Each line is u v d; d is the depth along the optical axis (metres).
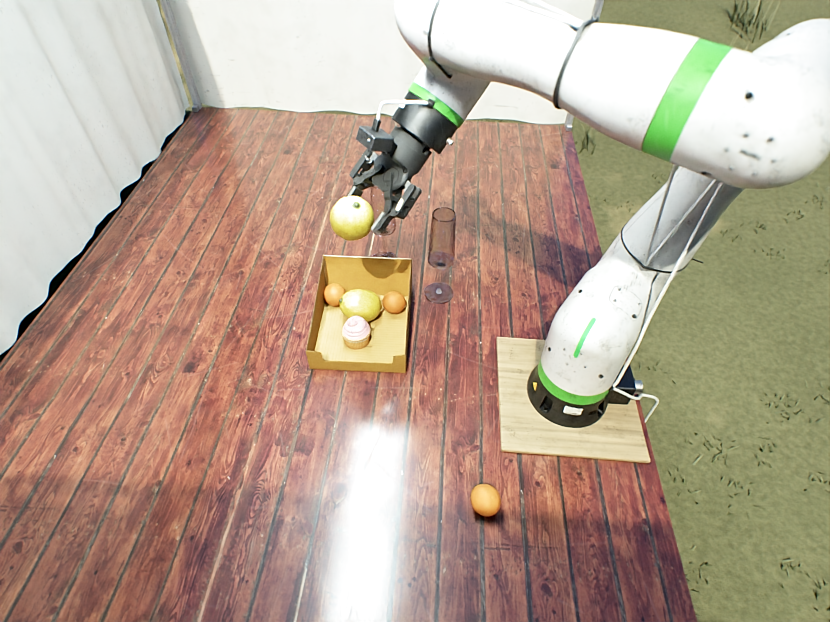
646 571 0.815
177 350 1.093
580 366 0.854
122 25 1.417
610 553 0.832
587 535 0.850
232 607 0.774
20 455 0.932
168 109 1.654
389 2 1.535
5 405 1.000
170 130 1.682
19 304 1.130
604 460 0.939
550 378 0.927
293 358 1.083
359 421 0.985
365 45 1.631
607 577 0.808
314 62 1.685
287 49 1.650
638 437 0.961
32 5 1.127
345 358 1.078
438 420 0.989
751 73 0.515
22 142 1.105
